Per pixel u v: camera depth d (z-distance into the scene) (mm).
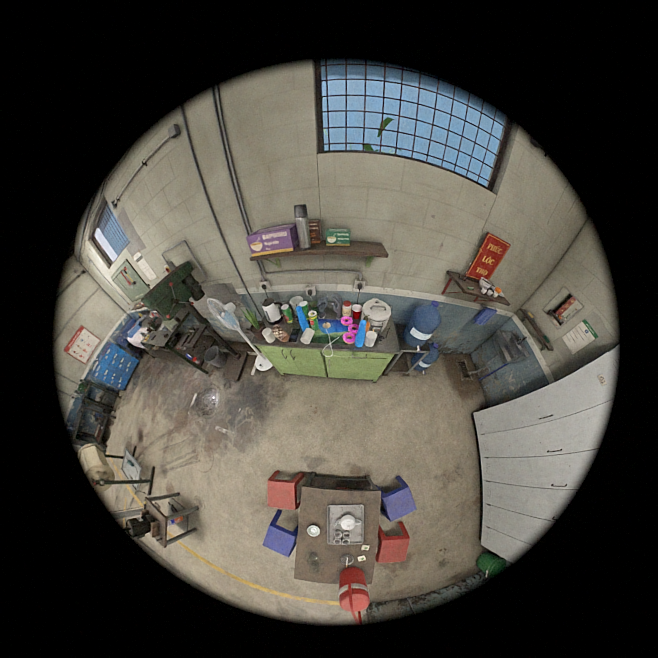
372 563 343
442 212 576
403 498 765
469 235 633
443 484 924
